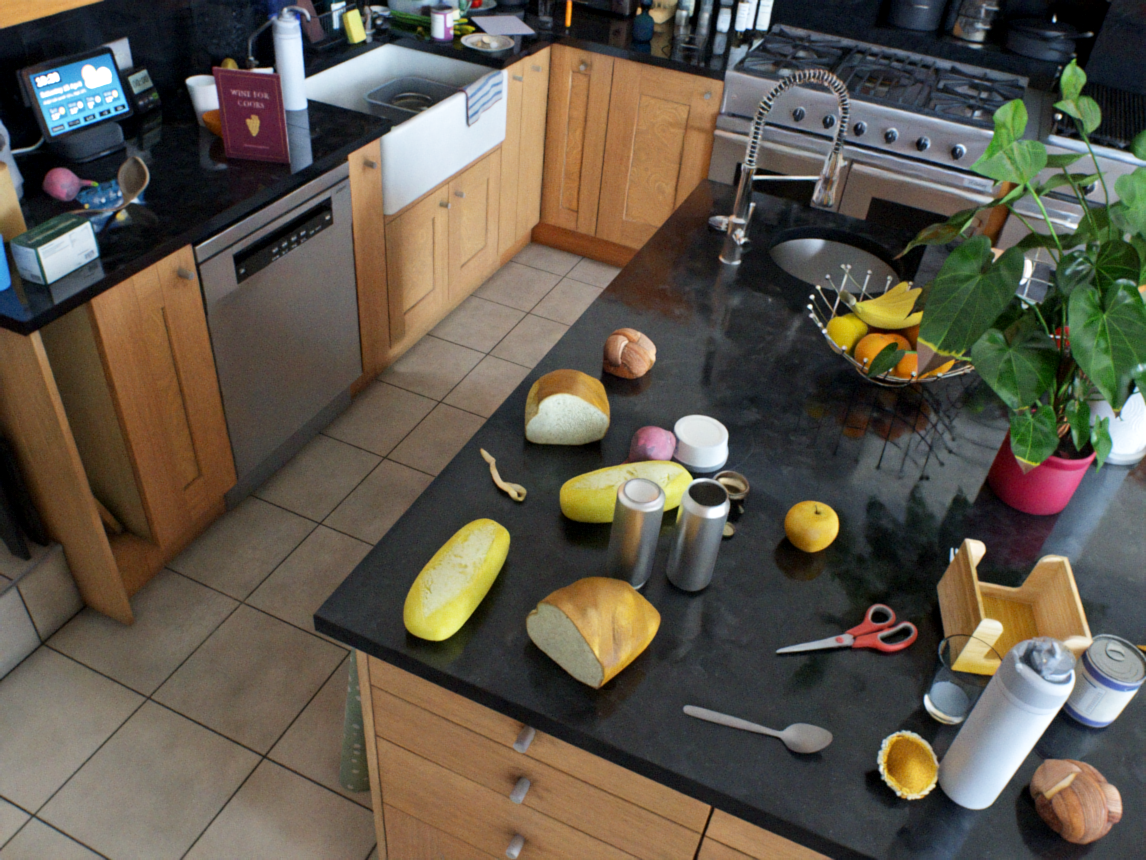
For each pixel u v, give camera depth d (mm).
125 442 2115
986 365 1326
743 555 1403
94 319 1897
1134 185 1323
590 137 3599
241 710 2151
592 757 1228
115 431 2099
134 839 1894
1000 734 1017
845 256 2352
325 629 1256
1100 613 1372
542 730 1176
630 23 3597
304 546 2566
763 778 1114
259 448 2578
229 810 1962
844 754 1149
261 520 2628
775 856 1185
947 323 1339
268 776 2031
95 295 1855
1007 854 1063
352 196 2594
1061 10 3537
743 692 1209
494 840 1481
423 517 1407
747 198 2027
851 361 1757
